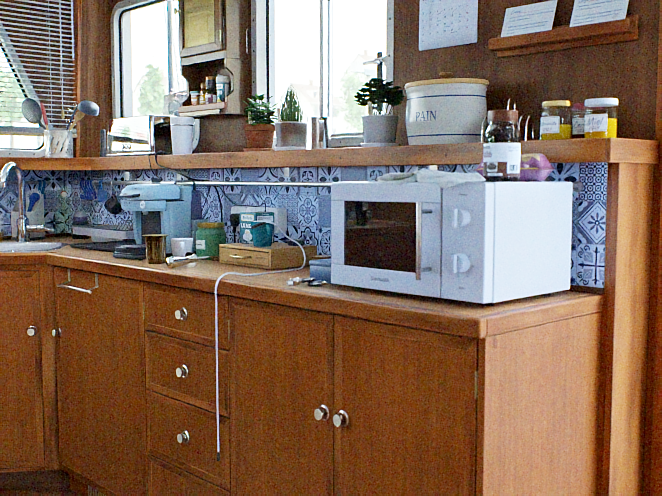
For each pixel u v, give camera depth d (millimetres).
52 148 3547
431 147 2135
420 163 2165
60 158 3462
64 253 2910
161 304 2425
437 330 1630
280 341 2031
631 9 1968
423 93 2176
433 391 1680
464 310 1650
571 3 2082
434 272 1731
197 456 2333
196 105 3118
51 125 3785
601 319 1889
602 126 1844
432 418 1686
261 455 2115
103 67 3829
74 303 2839
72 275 2834
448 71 2378
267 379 2078
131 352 2571
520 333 1658
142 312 2505
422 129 2186
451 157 2089
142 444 2553
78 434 2876
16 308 2950
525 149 1929
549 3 2122
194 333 2307
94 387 2767
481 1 2280
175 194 2741
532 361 1695
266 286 2022
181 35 3155
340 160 2384
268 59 3038
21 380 2974
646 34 1945
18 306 2950
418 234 1700
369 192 1855
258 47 3011
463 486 1637
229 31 2983
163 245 2551
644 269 1949
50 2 3745
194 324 2304
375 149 2280
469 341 1604
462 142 2146
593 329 1865
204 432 2300
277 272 2309
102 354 2712
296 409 2001
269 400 2077
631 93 1981
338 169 2487
